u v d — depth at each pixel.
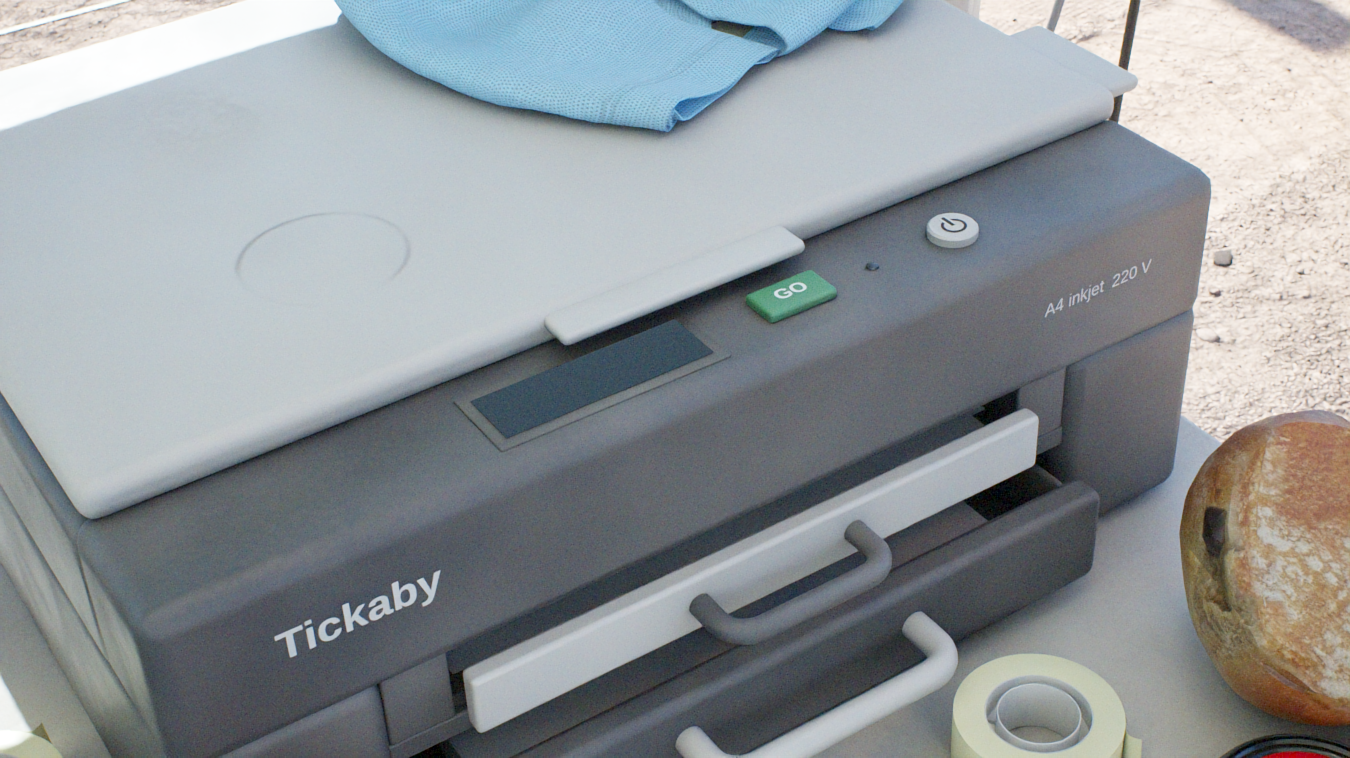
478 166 0.668
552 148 0.676
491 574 0.566
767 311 0.606
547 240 0.628
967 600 0.664
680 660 0.653
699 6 0.747
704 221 0.633
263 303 0.605
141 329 0.596
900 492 0.638
